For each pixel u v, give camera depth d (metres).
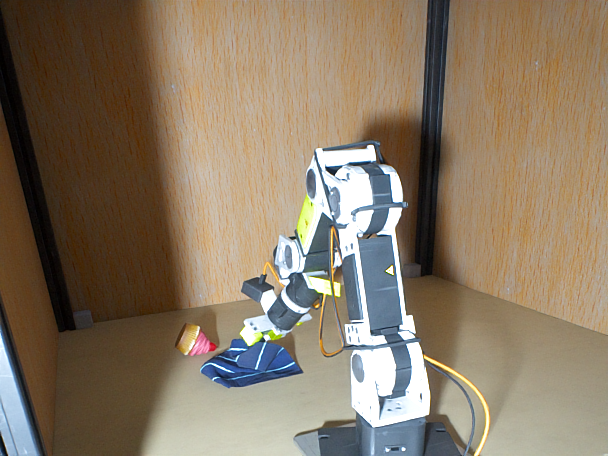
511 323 1.169
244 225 1.368
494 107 1.236
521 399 0.842
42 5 1.050
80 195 1.203
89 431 0.815
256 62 1.231
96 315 1.318
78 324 1.274
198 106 1.222
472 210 1.375
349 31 1.280
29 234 1.071
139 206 1.258
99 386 0.967
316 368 0.994
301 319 0.967
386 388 0.622
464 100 1.323
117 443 0.778
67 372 1.035
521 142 1.183
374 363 0.619
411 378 0.626
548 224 1.158
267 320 0.908
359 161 0.657
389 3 1.289
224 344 1.135
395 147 1.437
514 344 1.056
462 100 1.329
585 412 0.794
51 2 1.054
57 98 1.118
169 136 1.224
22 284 0.817
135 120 1.186
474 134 1.314
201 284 1.386
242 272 1.414
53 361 1.020
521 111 1.166
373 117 1.383
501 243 1.302
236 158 1.297
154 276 1.334
